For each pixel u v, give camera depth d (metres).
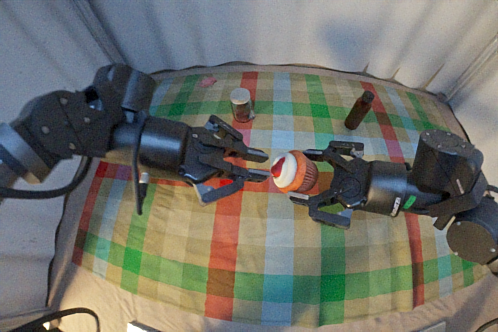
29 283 0.190
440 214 0.124
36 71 0.216
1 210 0.158
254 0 0.373
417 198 0.148
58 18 0.220
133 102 0.145
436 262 0.268
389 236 0.314
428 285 0.247
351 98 0.502
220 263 0.312
